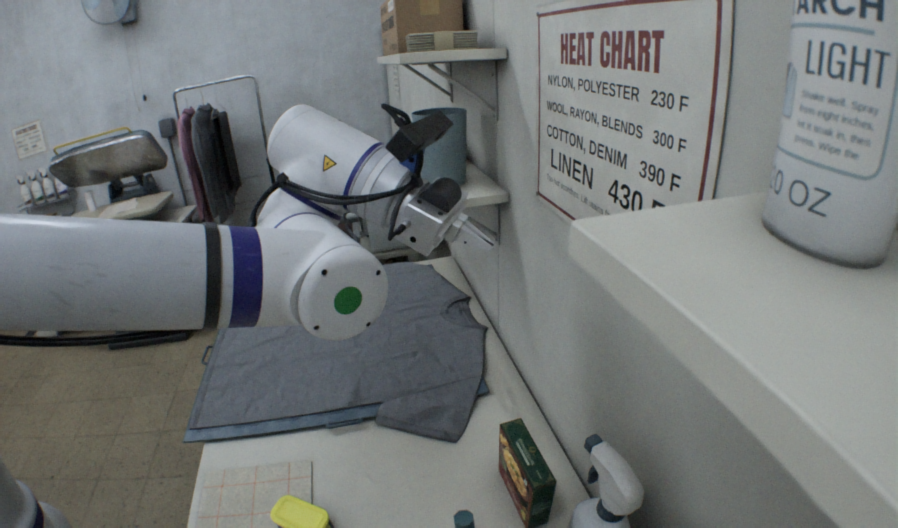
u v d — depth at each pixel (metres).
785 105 0.146
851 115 0.112
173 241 0.300
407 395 0.834
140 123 2.349
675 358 0.389
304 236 0.391
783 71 0.219
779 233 0.155
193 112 2.218
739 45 0.249
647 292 0.135
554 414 0.737
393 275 1.289
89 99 2.149
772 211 0.160
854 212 0.122
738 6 0.238
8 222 0.212
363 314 0.408
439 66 1.187
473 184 0.853
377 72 2.691
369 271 0.396
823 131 0.124
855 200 0.120
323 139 0.490
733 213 0.185
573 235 0.183
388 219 0.510
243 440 0.732
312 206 0.494
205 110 2.172
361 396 0.836
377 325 1.060
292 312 0.366
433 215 0.476
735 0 0.239
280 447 0.723
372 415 0.792
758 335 0.103
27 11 1.703
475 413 0.802
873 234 0.121
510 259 0.856
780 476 0.254
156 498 1.369
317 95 2.649
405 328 1.044
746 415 0.094
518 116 0.690
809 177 0.135
